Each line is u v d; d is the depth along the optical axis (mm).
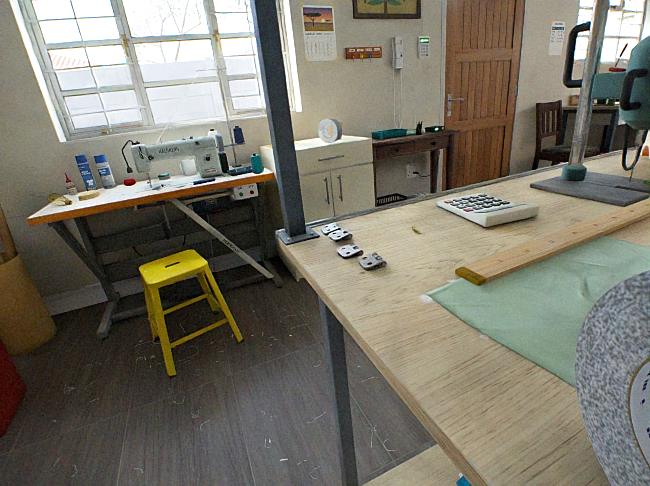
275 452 1098
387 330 306
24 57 1636
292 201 523
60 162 1853
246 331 1739
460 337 286
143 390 1414
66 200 1586
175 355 1612
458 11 2551
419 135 2441
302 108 2312
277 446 1118
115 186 1935
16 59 1625
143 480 1042
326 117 2403
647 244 403
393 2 2305
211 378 1446
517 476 177
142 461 1105
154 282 1371
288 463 1058
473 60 2748
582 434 193
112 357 1640
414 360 267
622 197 542
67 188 1826
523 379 237
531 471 178
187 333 1772
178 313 1966
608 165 790
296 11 2087
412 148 2461
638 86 503
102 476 1063
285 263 2411
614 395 155
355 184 2097
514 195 640
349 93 2411
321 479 1000
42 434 1235
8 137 1717
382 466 1019
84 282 2114
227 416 1252
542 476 175
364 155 2054
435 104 2738
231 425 1213
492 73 2882
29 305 1722
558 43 3062
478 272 370
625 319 145
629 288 141
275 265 2445
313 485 986
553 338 271
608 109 2959
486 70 2845
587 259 384
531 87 3107
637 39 3708
